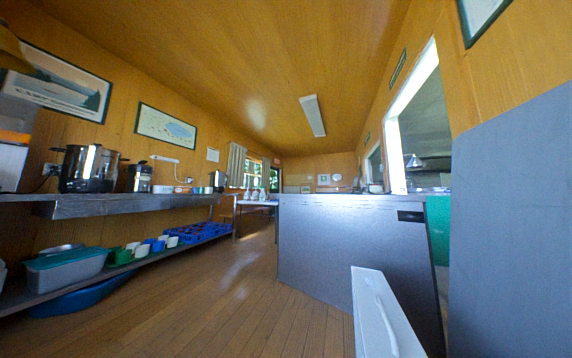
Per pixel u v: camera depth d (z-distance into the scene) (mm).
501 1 413
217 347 597
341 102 1875
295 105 1943
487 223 386
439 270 1197
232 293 916
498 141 379
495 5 428
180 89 1648
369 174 2930
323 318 736
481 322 376
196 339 629
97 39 1110
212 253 1514
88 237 1065
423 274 617
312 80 1509
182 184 1722
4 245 799
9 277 807
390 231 702
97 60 1145
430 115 2183
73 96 1029
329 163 4315
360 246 769
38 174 898
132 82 1338
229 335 647
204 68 1367
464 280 435
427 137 3055
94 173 854
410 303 630
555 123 279
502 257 344
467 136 476
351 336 645
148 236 1396
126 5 907
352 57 1251
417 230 646
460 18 535
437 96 1753
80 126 1054
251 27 1026
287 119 2316
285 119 2316
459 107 559
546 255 273
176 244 1252
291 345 606
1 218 795
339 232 841
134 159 1326
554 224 267
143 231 1363
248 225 2803
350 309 759
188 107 1837
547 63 334
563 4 307
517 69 389
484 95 478
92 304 793
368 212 767
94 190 854
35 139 895
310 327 687
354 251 783
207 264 1283
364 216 776
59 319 725
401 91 1090
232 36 1086
